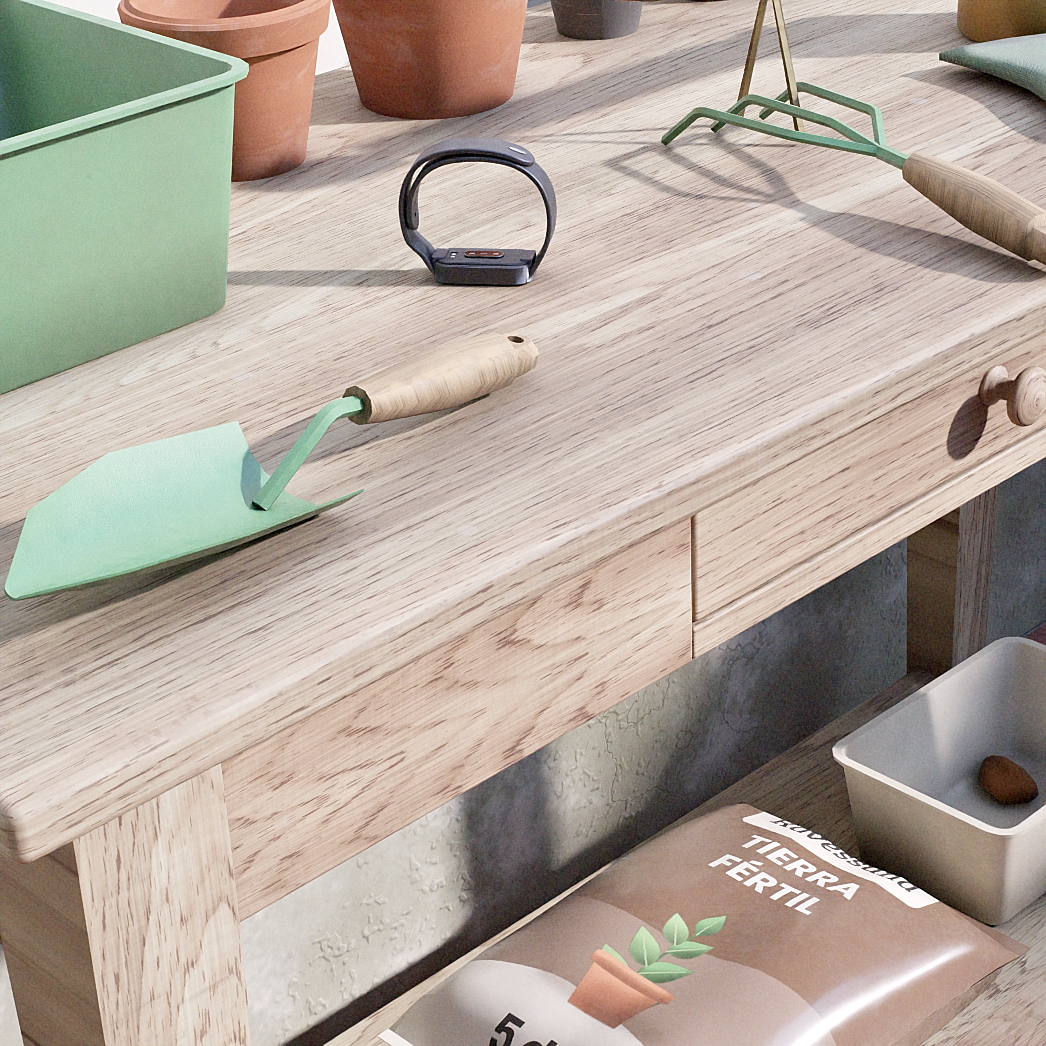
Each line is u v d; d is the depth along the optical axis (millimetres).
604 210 1253
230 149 1113
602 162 1320
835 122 1257
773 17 1553
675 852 1725
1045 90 1352
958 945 1654
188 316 1134
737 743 2100
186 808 907
